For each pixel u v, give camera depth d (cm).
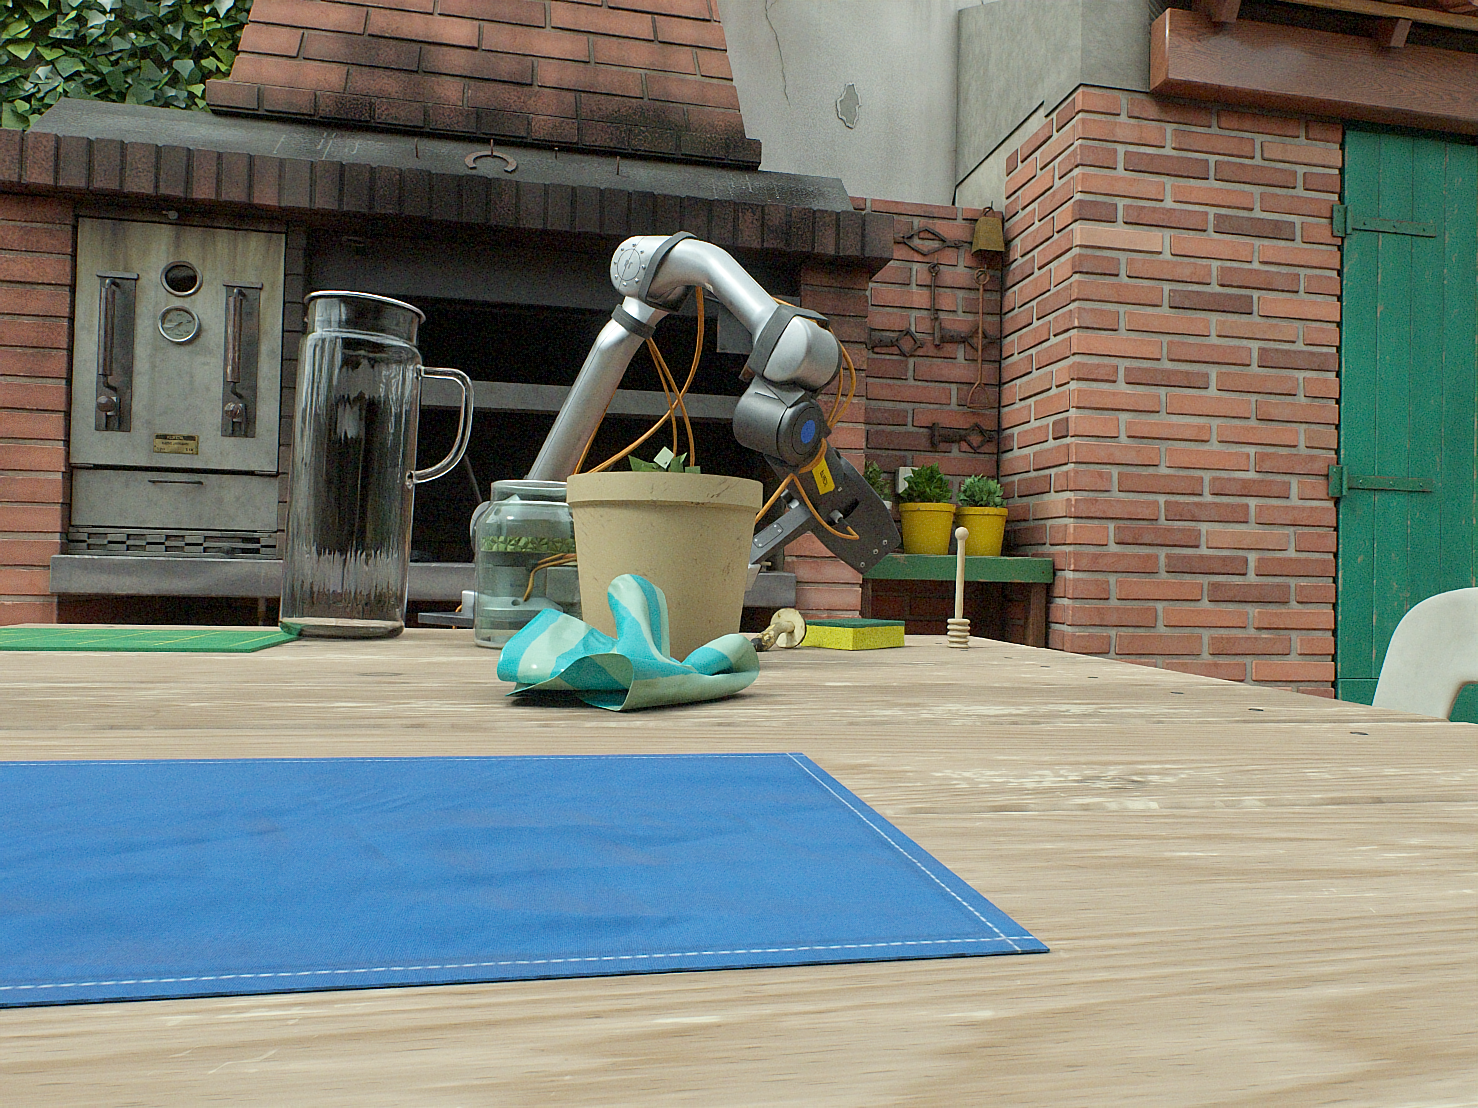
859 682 57.6
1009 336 296.3
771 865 21.2
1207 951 17.1
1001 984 15.5
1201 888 20.6
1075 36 260.5
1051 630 264.8
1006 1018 14.3
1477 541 279.3
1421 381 276.3
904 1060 13.0
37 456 209.9
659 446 306.6
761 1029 13.8
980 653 81.7
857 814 25.9
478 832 23.2
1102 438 258.1
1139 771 33.2
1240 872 21.8
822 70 332.0
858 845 22.9
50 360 210.6
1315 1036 14.0
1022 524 284.4
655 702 44.4
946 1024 14.1
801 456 95.8
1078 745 38.1
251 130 236.4
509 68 255.5
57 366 210.8
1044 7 278.4
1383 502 273.4
